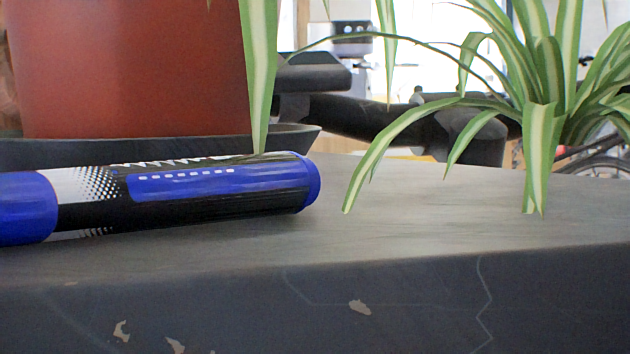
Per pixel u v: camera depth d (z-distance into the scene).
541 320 0.390
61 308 0.346
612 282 0.397
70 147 0.618
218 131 0.643
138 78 0.629
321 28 5.517
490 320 0.385
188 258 0.382
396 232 0.430
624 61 0.523
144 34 0.627
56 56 0.636
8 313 0.342
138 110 0.632
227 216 0.459
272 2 0.489
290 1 5.828
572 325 0.393
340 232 0.433
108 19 0.626
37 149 0.624
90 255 0.392
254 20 0.487
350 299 0.371
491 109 0.508
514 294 0.387
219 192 0.452
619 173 7.414
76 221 0.418
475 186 0.575
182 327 0.356
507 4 10.113
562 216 0.463
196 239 0.423
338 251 0.390
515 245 0.395
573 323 0.393
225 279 0.359
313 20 5.898
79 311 0.347
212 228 0.450
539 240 0.405
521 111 0.497
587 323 0.395
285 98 1.215
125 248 0.406
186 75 0.633
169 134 0.635
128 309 0.351
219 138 0.621
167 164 0.445
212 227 0.452
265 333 0.364
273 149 0.640
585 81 0.513
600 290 0.396
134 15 0.625
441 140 1.234
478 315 0.384
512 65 0.505
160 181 0.438
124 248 0.406
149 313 0.353
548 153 0.443
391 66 0.806
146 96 0.631
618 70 0.520
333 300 0.369
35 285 0.345
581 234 0.416
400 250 0.390
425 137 1.251
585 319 0.395
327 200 0.531
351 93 5.544
